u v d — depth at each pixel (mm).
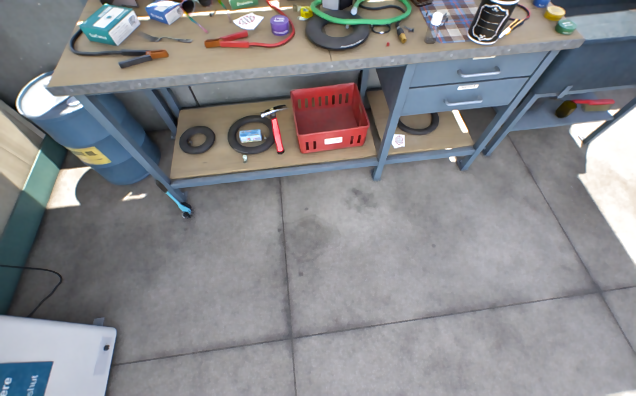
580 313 1424
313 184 1792
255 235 1629
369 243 1604
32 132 1703
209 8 1134
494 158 1884
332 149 1647
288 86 1837
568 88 1414
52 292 1475
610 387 1276
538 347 1352
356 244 1601
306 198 1744
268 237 1623
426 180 1803
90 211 1705
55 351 1032
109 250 1589
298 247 1594
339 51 1001
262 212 1699
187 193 1763
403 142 1673
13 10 1276
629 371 1305
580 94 1835
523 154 1899
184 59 983
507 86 1253
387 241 1609
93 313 1431
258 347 1356
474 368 1312
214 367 1317
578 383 1283
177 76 943
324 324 1403
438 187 1778
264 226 1655
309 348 1353
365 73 1757
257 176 1597
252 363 1325
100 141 1476
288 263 1550
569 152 1906
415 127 1731
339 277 1513
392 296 1466
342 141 1595
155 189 1778
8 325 888
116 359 1334
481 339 1370
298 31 1059
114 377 1300
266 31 1059
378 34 1048
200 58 985
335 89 1688
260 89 1828
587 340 1366
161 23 1086
